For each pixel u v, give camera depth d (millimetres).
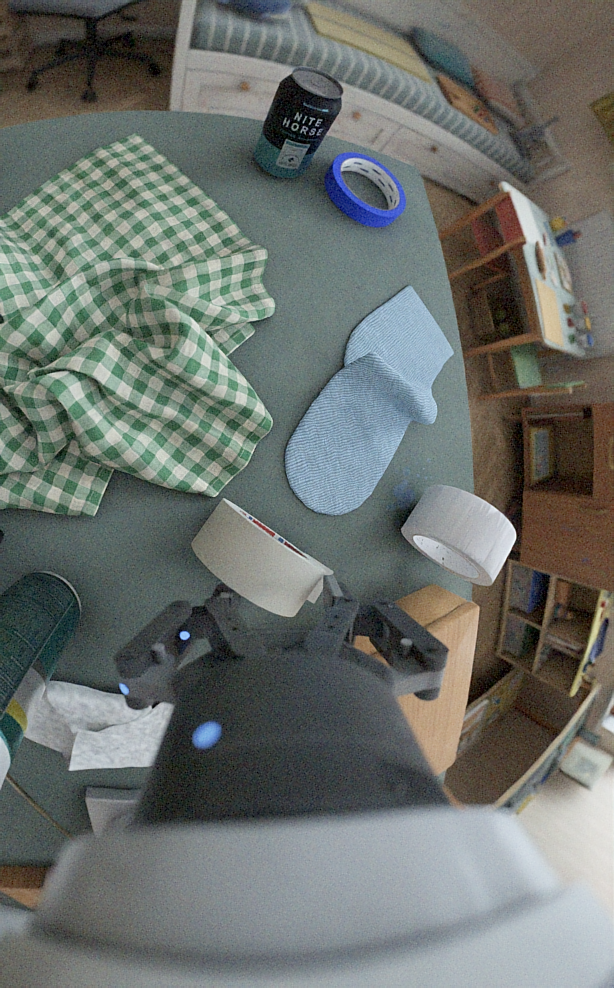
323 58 502
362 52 522
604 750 1186
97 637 206
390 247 282
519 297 1516
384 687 73
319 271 253
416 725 276
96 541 203
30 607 138
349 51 503
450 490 262
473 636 291
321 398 265
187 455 225
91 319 174
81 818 191
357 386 271
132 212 173
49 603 156
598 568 1089
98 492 194
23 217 136
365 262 272
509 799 861
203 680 67
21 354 143
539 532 1392
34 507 171
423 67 628
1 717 72
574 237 928
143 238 184
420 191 293
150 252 190
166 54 543
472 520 238
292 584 177
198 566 239
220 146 193
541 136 790
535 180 1046
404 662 113
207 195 198
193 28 317
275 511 262
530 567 1529
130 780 220
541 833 870
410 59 597
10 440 152
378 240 275
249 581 167
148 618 225
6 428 145
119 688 215
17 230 136
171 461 217
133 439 190
